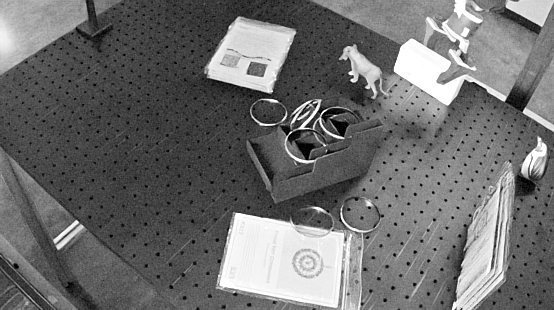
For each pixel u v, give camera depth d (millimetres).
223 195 784
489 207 666
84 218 741
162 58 996
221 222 752
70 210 749
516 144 895
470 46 2489
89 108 894
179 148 843
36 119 870
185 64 986
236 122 889
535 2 2490
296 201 784
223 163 826
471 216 780
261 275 690
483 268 591
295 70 992
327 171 770
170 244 732
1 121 863
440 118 927
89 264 1568
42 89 927
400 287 692
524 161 835
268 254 713
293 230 742
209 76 961
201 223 749
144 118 884
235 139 862
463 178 832
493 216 632
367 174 827
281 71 987
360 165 799
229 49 980
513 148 887
